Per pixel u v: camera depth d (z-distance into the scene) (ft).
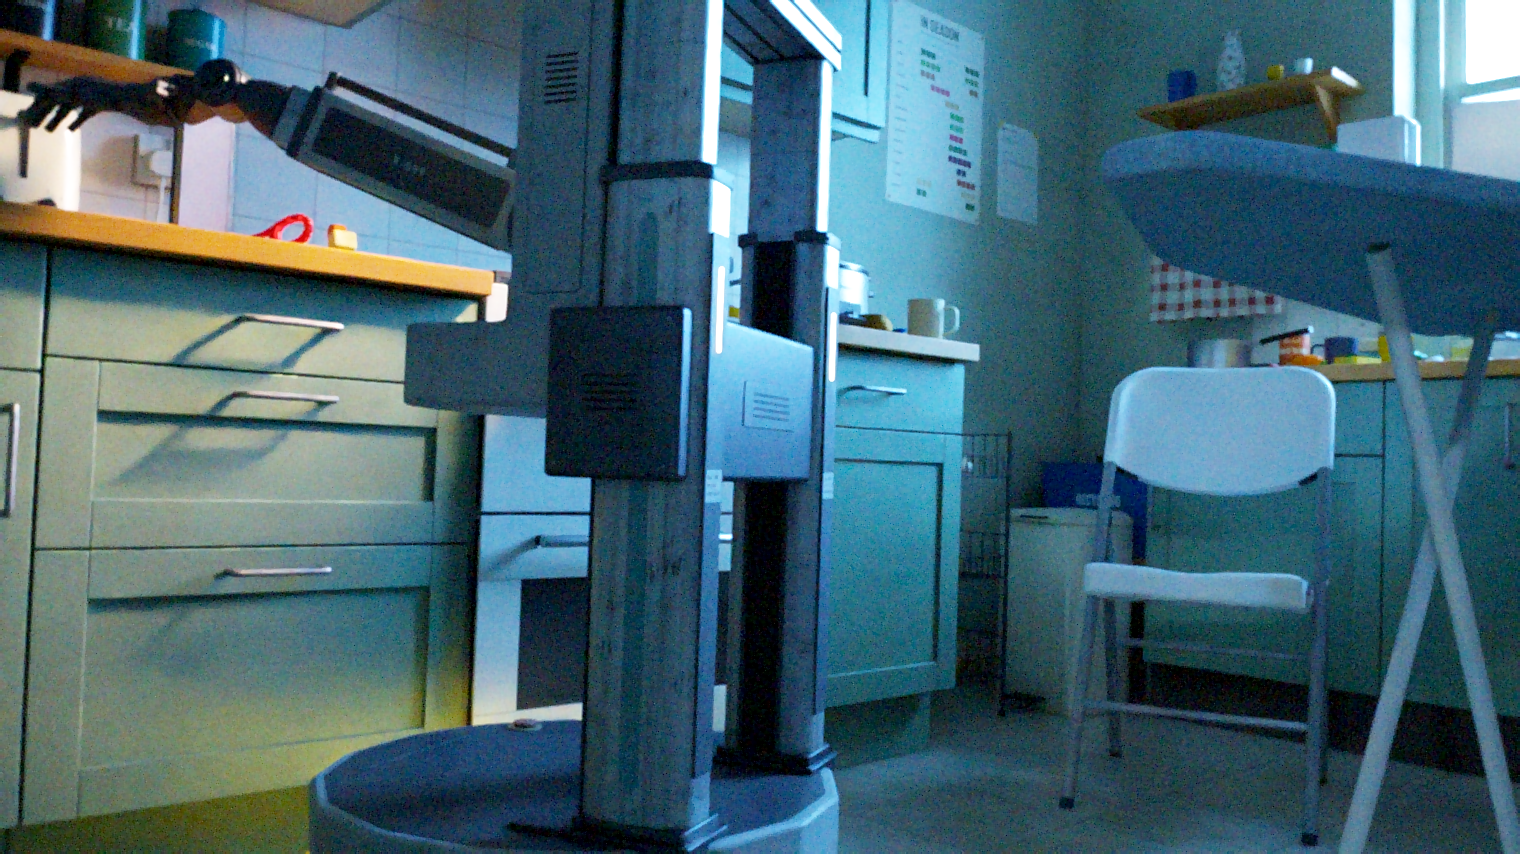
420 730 5.885
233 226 7.114
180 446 5.171
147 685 5.072
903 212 11.191
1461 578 3.996
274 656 5.436
